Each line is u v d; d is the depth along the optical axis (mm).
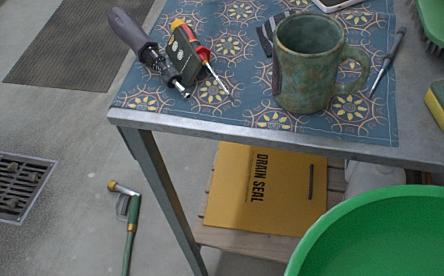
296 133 511
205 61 579
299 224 1077
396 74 557
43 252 1376
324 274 408
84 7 2289
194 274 1201
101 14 2232
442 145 478
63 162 1611
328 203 1115
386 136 492
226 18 675
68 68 1969
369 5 657
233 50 620
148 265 1308
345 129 505
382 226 421
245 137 519
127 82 599
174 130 549
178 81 577
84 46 2066
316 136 504
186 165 1540
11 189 1571
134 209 1407
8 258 1377
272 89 531
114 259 1333
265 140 512
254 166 1208
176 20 637
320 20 485
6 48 2126
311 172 1129
